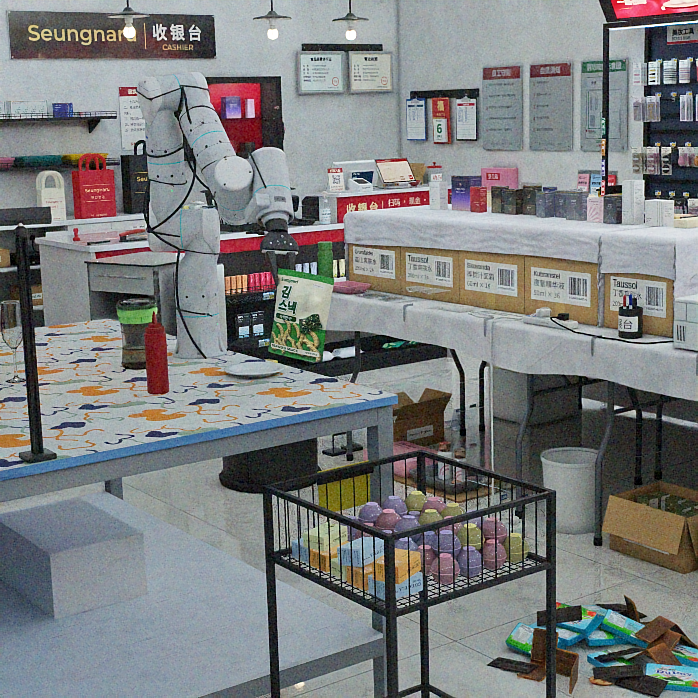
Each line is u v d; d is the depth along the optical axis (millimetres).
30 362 2624
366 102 9807
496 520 2684
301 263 7387
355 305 5424
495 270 4958
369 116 9841
